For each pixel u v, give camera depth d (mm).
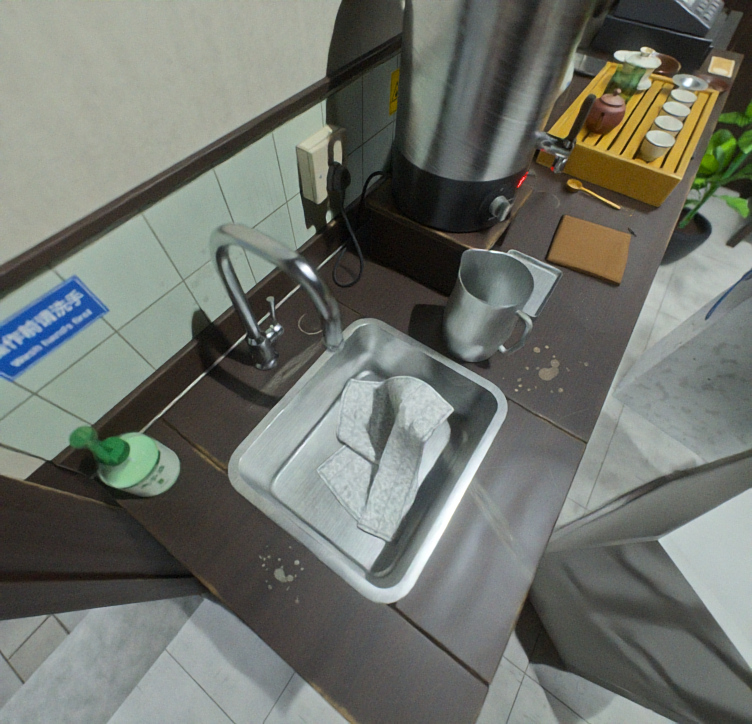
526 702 1093
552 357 647
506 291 599
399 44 608
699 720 676
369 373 804
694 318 1388
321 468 693
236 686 1097
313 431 733
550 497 526
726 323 1123
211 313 571
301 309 690
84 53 305
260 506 510
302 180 583
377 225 691
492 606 457
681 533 633
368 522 639
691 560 612
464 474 539
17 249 335
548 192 890
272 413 581
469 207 568
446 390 689
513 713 1080
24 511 480
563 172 932
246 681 1104
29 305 357
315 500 667
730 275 2019
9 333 355
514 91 432
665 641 691
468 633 443
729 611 577
